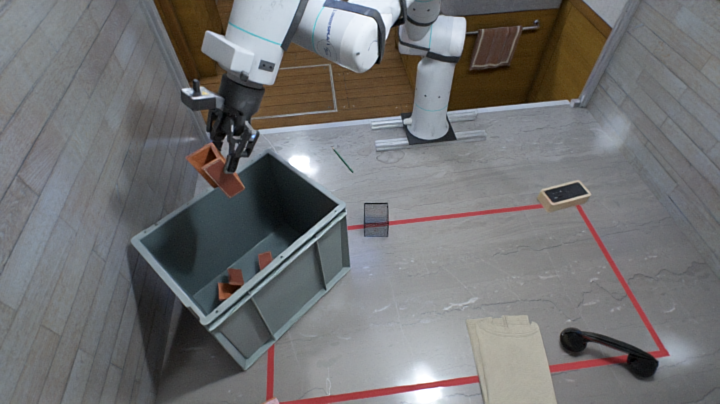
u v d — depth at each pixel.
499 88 2.275
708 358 1.004
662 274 1.154
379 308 1.102
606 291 1.123
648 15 1.283
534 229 1.261
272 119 2.745
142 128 1.048
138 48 1.077
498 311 1.091
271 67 0.667
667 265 1.172
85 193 0.780
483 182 1.390
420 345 1.036
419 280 1.154
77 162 0.766
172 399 0.963
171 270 1.007
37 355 0.618
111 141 0.893
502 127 1.572
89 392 0.727
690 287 1.127
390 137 1.545
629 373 0.984
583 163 1.440
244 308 0.858
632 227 1.260
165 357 1.026
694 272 1.156
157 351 0.995
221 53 0.630
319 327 1.070
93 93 0.845
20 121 0.636
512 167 1.433
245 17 0.620
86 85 0.823
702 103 1.132
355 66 0.681
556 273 1.161
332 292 1.135
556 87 2.046
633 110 1.390
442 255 1.206
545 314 1.083
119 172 0.912
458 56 1.240
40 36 0.703
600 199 1.334
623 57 1.409
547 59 2.099
